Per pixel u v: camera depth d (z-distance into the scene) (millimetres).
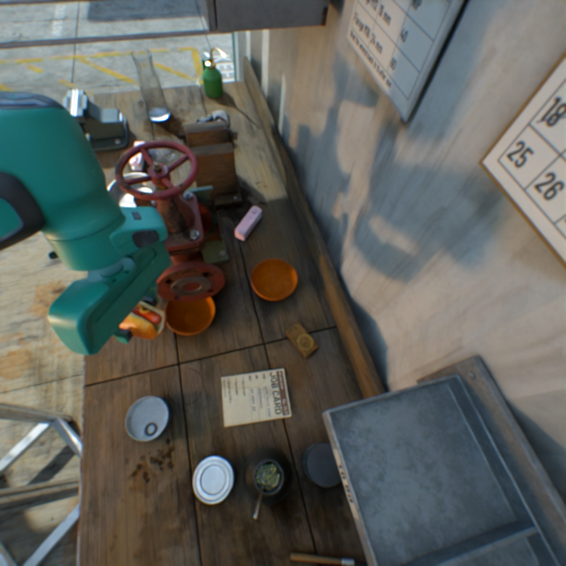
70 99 979
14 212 283
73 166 298
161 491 597
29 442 1278
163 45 3136
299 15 560
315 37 689
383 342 684
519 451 335
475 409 382
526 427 353
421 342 520
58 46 3032
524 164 276
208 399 683
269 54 985
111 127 1030
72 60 2924
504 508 357
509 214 339
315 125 814
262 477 543
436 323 483
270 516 587
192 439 643
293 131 921
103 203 342
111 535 562
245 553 559
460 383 398
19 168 277
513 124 279
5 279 1786
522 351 321
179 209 579
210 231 837
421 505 355
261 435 653
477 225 383
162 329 488
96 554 549
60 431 1303
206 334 755
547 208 265
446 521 349
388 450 381
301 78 785
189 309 774
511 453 346
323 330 776
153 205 634
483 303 379
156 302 517
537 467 321
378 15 426
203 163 831
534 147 265
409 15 372
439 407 408
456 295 441
